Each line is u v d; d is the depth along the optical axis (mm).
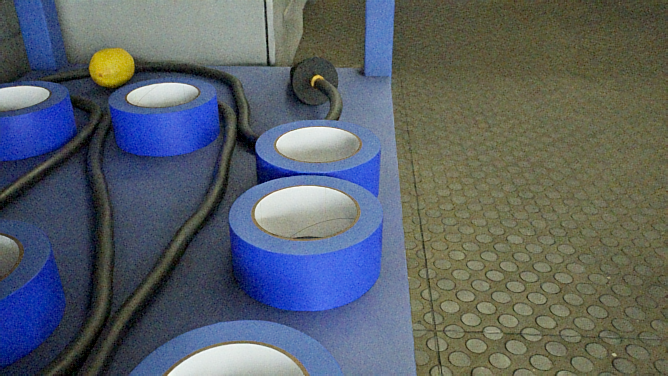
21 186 572
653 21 1884
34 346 397
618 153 1069
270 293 428
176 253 473
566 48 1634
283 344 333
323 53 1601
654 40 1697
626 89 1353
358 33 1776
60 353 377
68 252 494
